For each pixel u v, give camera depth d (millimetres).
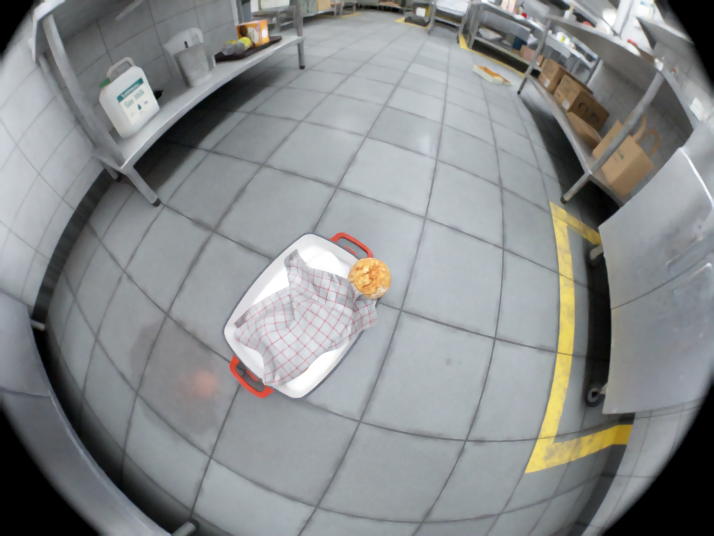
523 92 1521
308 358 403
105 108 384
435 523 218
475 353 488
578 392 376
